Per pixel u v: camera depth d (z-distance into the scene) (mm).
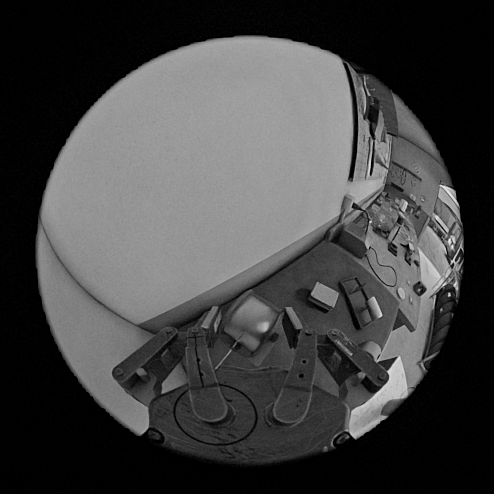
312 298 295
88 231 82
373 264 431
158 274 201
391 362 162
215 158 150
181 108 77
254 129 144
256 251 324
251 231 274
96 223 89
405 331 552
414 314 185
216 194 186
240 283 369
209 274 278
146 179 114
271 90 97
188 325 305
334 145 243
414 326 150
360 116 168
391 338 620
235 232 252
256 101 109
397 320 262
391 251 452
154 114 63
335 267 398
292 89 100
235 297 403
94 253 101
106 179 74
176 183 142
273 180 226
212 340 83
